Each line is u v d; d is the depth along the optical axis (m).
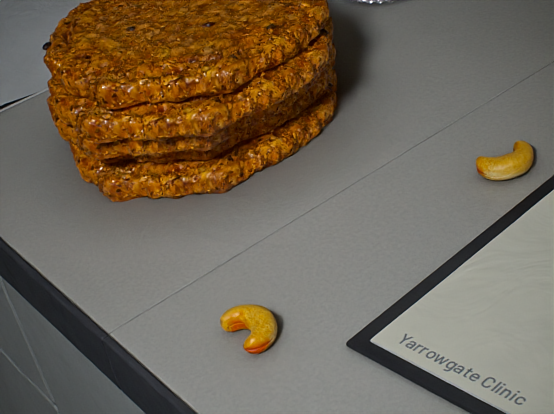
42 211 0.583
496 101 0.576
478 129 0.560
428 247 0.495
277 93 0.537
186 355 0.472
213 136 0.542
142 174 0.572
